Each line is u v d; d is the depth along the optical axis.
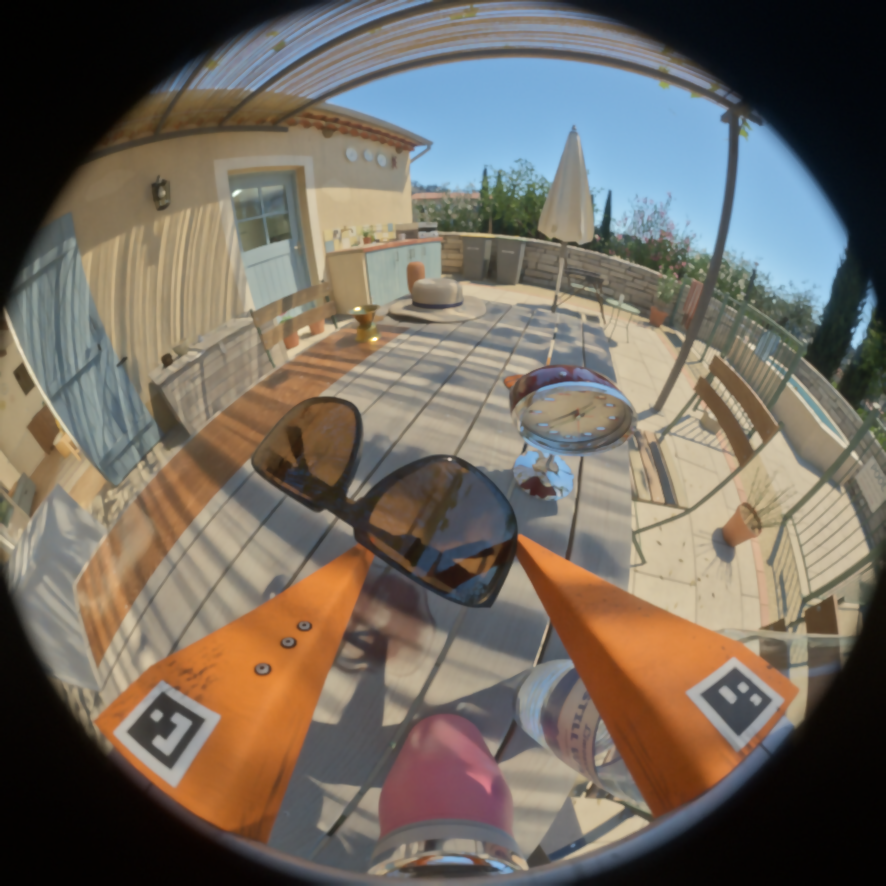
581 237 2.011
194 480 0.362
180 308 1.365
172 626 0.183
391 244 2.783
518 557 0.115
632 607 0.054
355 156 2.052
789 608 0.451
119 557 0.221
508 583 0.272
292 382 0.576
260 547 0.291
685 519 1.046
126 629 0.145
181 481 0.358
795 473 1.129
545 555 0.098
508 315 0.886
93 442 0.864
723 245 0.711
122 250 0.631
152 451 1.421
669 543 0.968
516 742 0.143
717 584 0.752
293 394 0.539
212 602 0.225
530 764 0.122
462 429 0.451
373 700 0.179
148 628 0.165
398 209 3.312
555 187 1.835
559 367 0.270
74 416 0.665
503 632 0.232
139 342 1.115
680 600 0.758
